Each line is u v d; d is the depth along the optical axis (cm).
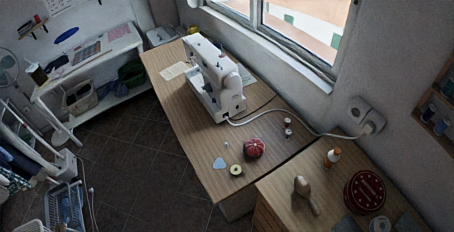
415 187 47.3
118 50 143.6
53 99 185.7
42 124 193.1
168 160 166.9
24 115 169.9
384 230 44.0
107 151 176.8
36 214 130.4
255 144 80.5
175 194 146.7
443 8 23.5
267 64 105.2
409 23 33.5
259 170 78.1
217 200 71.5
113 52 142.8
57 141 186.0
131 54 212.7
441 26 25.9
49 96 180.3
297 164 66.5
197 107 102.9
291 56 88.1
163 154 171.1
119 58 207.3
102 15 164.6
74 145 184.1
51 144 187.2
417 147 44.0
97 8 156.8
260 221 95.8
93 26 166.4
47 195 127.4
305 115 95.0
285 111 96.0
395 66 43.1
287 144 84.5
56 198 135.7
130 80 188.4
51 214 132.2
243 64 130.2
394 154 53.6
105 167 165.2
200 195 145.2
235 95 86.9
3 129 74.4
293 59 86.5
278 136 87.6
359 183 53.2
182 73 122.9
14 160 81.9
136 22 190.7
